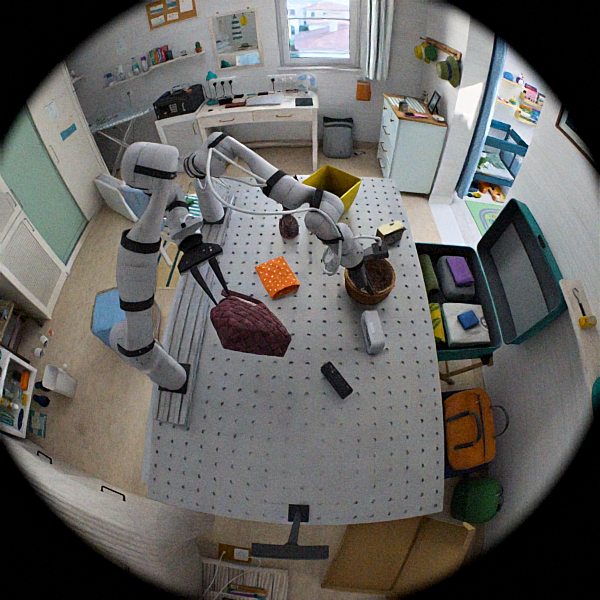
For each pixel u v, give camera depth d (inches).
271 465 30.39
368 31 70.91
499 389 53.16
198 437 32.36
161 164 18.02
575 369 28.93
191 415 34.37
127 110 99.11
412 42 74.33
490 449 40.62
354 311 40.93
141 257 20.68
